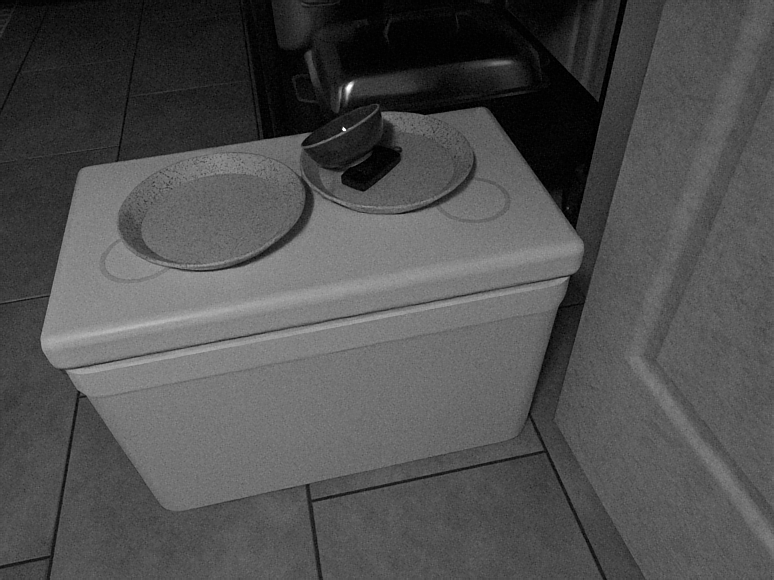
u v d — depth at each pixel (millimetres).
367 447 818
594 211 998
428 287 628
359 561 778
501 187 710
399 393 748
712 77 468
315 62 1087
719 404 544
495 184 715
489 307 668
